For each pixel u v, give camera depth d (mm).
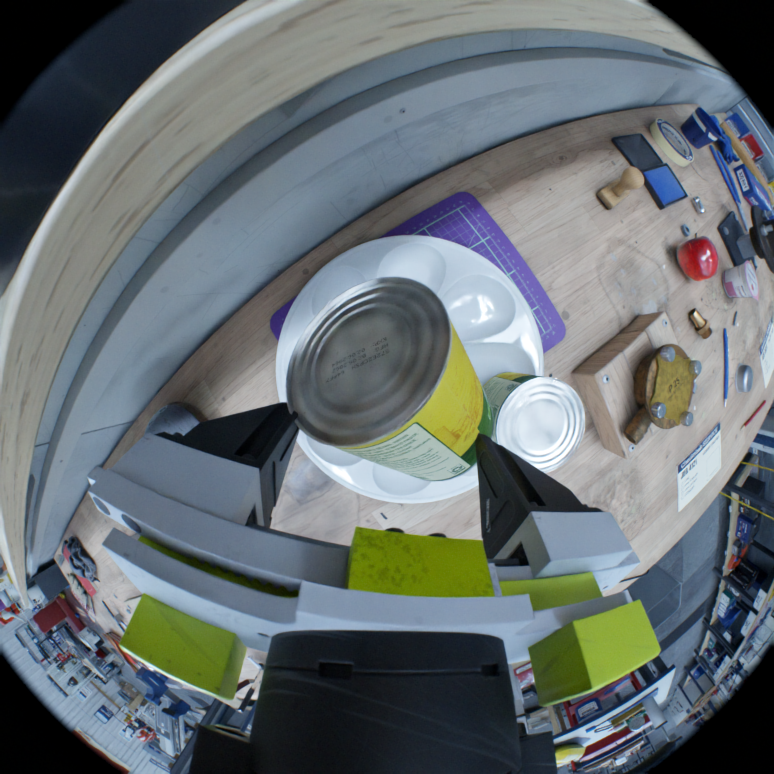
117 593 466
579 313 302
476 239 304
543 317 305
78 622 692
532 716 1244
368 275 299
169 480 61
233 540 53
